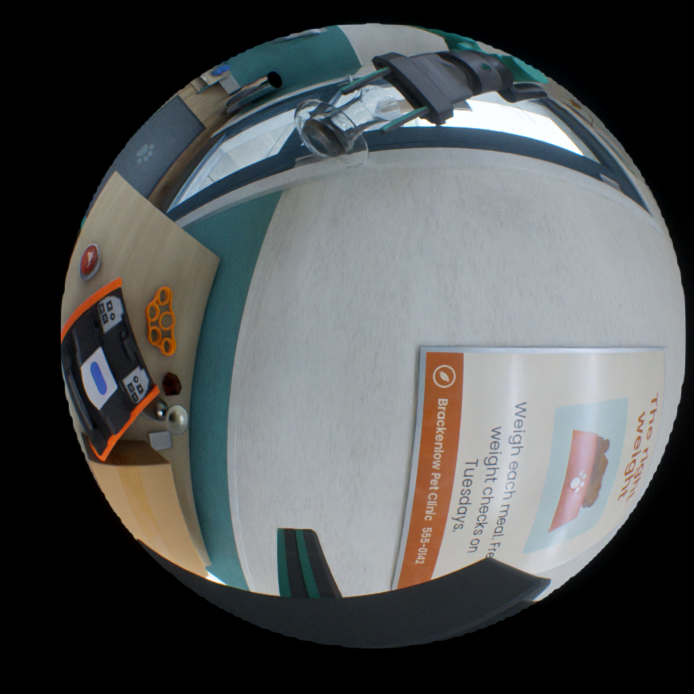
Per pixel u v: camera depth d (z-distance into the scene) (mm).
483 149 390
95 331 112
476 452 258
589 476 198
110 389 126
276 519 292
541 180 340
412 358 315
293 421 328
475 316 310
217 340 400
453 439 270
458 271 331
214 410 365
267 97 1004
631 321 237
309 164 464
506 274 314
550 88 472
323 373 337
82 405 75
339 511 280
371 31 404
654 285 221
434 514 247
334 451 305
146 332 274
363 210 398
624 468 170
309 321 363
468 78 136
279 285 395
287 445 321
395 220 377
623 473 167
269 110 804
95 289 155
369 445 298
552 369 259
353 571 244
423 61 122
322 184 446
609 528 120
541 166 332
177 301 341
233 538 291
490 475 245
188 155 863
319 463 305
